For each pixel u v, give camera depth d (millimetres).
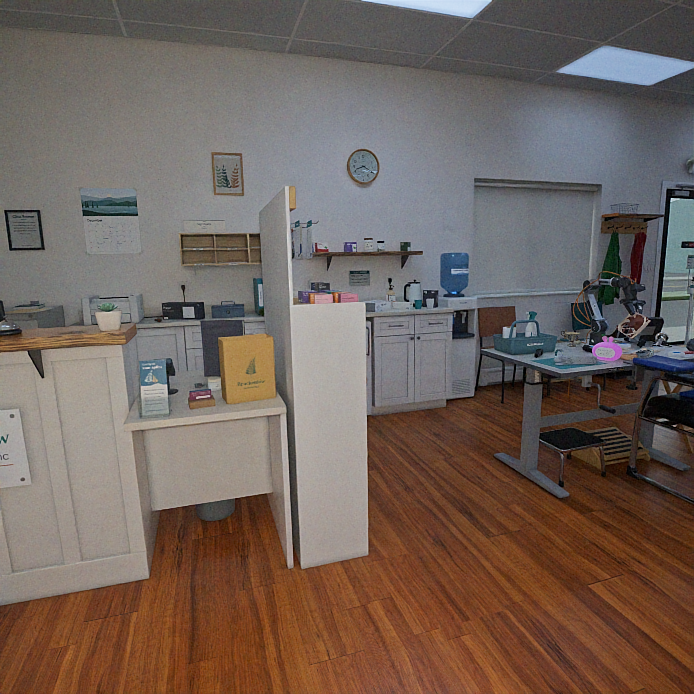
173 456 2120
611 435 3018
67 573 1794
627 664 1429
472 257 4611
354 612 1694
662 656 1452
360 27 3314
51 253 3441
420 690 1368
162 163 3564
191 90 3536
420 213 4275
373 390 3833
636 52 3729
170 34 3335
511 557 1989
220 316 3541
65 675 1432
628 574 1852
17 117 3229
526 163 4520
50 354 1650
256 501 2523
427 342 3880
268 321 2379
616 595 1736
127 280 3632
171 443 2108
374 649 1524
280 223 1806
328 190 3986
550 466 2868
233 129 3675
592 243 5024
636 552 1991
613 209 4829
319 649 1529
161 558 2032
